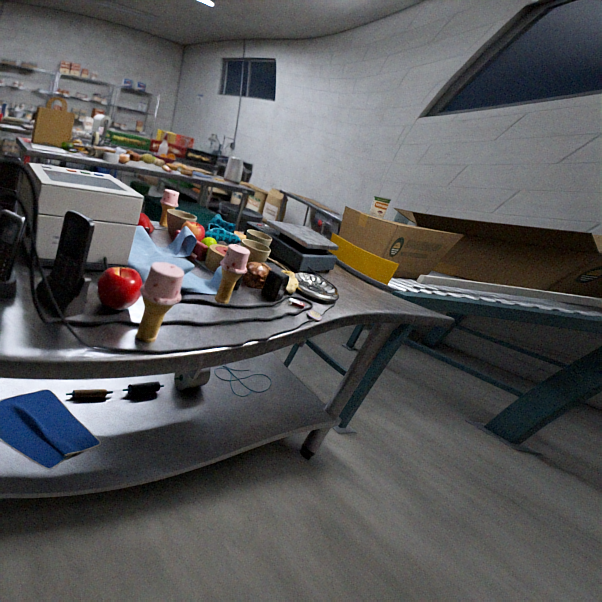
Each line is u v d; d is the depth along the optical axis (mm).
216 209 6213
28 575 629
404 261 1110
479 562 942
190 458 802
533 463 1362
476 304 1016
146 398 1136
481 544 986
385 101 2658
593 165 1975
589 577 1036
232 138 5886
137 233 944
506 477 1244
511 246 1314
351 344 1851
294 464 990
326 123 3504
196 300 703
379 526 908
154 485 900
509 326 2067
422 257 1126
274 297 737
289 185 4405
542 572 992
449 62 2392
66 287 601
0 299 598
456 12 2446
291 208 4330
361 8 2679
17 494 641
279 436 872
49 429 934
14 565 638
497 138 2166
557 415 1370
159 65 7642
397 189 2508
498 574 937
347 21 2890
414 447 1213
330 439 1122
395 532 913
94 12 6656
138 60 7525
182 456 817
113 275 613
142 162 2784
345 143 3142
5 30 6821
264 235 1105
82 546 687
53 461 794
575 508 1234
